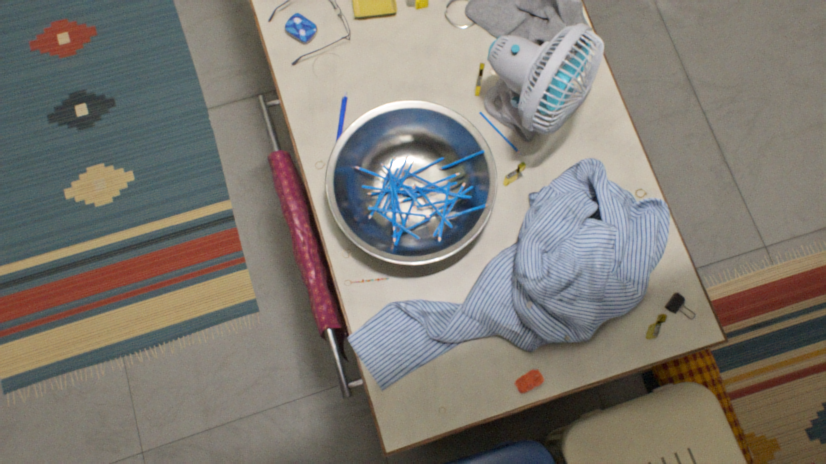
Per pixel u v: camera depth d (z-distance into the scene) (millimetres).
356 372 2025
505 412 1283
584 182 1338
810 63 2273
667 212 1351
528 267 1212
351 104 1427
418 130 1375
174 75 2240
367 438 1981
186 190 2148
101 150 2177
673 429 1493
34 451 1969
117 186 2149
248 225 2128
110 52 2256
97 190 2146
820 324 2068
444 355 1306
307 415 1995
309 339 2046
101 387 2010
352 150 1340
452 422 1277
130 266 2090
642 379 2028
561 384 1295
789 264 2113
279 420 1991
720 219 2146
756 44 2288
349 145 1327
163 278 2082
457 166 1376
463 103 1429
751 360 2041
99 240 2108
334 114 1421
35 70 2238
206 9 2301
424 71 1446
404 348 1304
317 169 1392
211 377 2018
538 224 1250
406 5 1482
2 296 2066
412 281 1339
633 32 2296
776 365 2038
